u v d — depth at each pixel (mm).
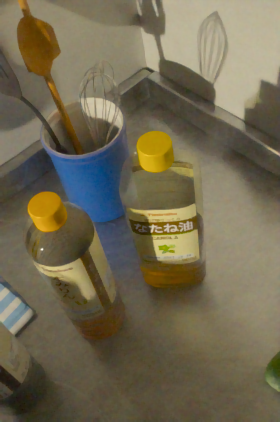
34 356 654
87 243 592
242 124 790
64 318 682
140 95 918
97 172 678
